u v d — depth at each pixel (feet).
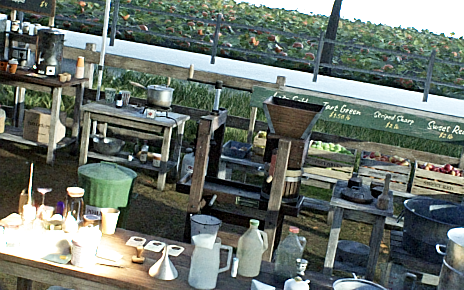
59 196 21.592
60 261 10.284
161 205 22.286
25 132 24.912
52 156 24.324
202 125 16.549
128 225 20.141
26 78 23.873
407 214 16.545
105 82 40.673
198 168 16.778
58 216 11.693
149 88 23.720
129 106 24.895
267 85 26.886
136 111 24.251
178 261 10.952
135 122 23.522
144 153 24.024
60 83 23.844
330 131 35.077
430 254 16.111
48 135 24.800
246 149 24.016
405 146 32.688
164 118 23.777
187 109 27.709
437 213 17.604
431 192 22.180
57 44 24.482
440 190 22.241
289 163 16.541
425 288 18.931
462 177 21.880
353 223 23.400
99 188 17.545
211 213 18.626
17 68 25.192
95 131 28.674
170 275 10.254
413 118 23.161
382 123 23.395
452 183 22.039
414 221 16.268
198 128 16.679
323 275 11.284
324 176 22.753
